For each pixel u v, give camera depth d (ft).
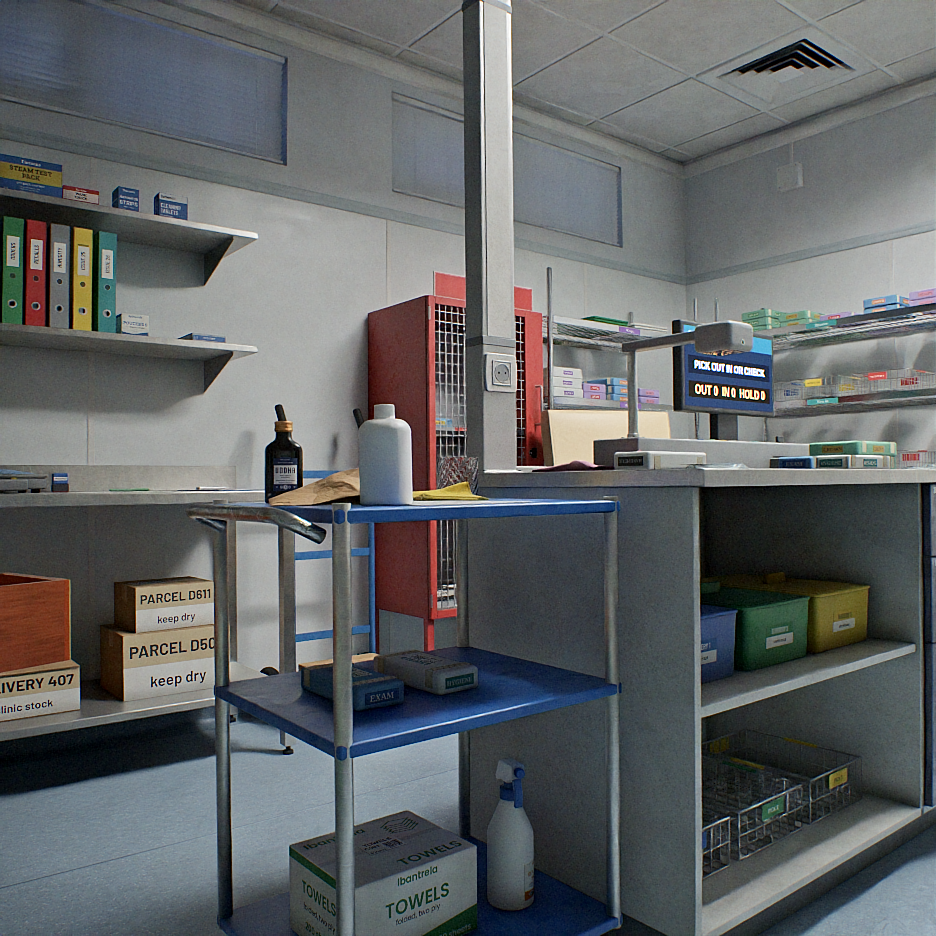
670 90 13.031
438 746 9.123
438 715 4.011
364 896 4.034
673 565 4.625
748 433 14.958
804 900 5.527
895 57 11.933
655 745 4.712
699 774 4.519
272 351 10.729
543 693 4.410
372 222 11.704
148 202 9.783
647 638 4.765
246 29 10.559
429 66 12.232
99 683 8.995
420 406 10.591
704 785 6.546
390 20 10.972
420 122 12.350
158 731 9.681
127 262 9.622
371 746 3.636
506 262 6.113
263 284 10.670
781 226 14.443
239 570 10.390
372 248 11.695
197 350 9.322
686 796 4.539
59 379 9.144
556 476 5.308
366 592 11.515
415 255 12.147
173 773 8.284
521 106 13.508
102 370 9.429
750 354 8.098
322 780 8.088
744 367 8.027
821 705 6.838
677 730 4.592
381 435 3.968
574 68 12.323
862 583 6.578
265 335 10.674
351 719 3.583
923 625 6.554
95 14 9.523
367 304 11.626
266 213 10.714
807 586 6.369
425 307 10.525
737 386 7.947
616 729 4.608
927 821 6.708
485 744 5.899
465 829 5.649
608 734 4.617
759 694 4.942
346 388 11.391
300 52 11.055
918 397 12.216
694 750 4.502
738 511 7.481
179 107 10.071
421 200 12.234
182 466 9.920
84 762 8.601
